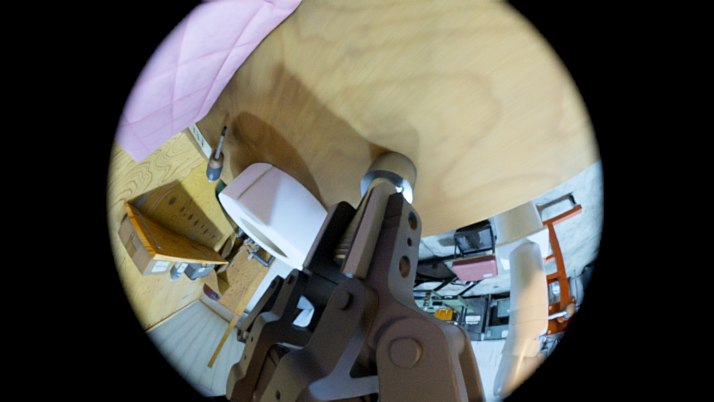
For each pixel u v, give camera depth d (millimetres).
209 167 184
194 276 670
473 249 1239
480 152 65
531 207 232
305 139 109
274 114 102
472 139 63
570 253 617
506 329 1154
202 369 737
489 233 1030
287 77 77
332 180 128
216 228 989
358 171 111
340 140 98
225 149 173
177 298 631
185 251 397
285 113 98
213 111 126
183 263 434
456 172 80
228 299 1927
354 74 65
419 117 69
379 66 58
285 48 62
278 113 100
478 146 64
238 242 1617
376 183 80
